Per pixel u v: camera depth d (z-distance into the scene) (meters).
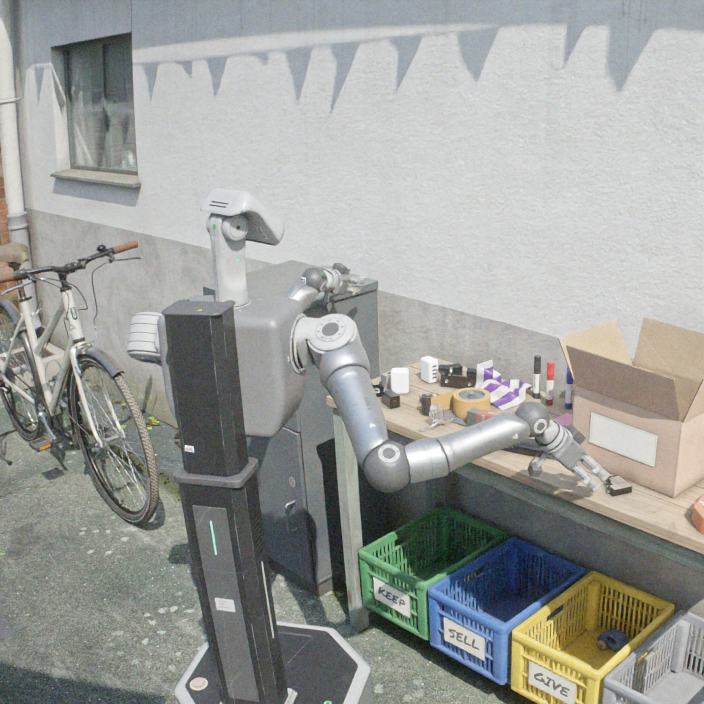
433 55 2.373
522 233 2.407
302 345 1.785
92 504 3.380
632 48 2.003
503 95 2.281
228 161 3.129
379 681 2.557
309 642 2.296
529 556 2.828
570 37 2.093
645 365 2.199
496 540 2.719
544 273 2.409
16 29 4.034
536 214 2.356
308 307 2.488
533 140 2.275
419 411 2.354
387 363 2.935
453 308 2.664
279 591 2.935
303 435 2.637
